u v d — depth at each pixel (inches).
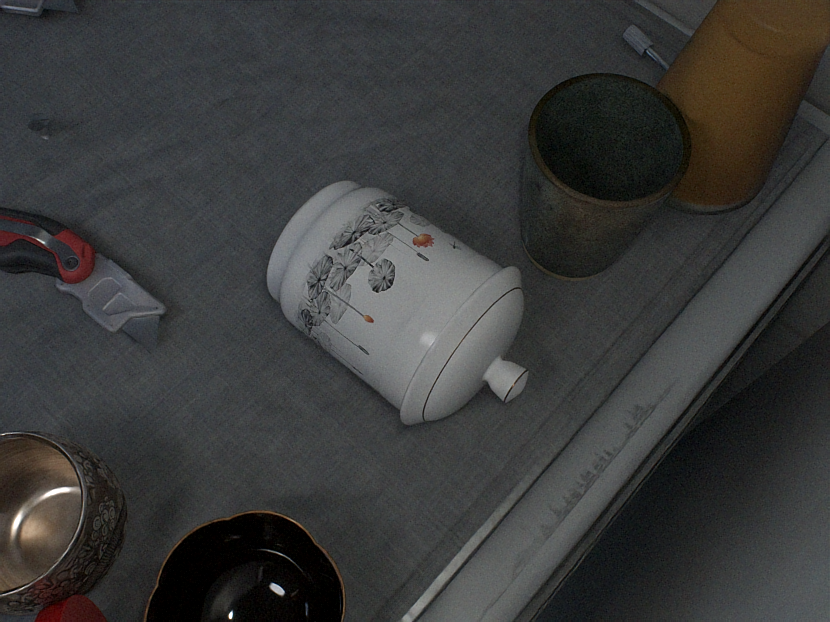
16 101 19.62
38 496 15.48
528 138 14.57
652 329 17.38
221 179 18.77
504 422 16.47
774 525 15.56
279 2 20.93
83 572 13.27
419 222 14.93
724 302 18.16
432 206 18.51
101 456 16.15
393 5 20.91
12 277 17.73
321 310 14.59
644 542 27.99
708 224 18.35
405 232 14.53
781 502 16.34
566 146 16.76
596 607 26.70
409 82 19.92
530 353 17.08
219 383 16.78
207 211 18.42
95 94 19.72
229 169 18.88
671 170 14.97
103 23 20.62
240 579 14.55
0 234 17.21
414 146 19.16
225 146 19.13
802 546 13.23
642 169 16.31
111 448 16.22
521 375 14.49
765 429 23.81
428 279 13.95
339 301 14.32
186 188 18.66
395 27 20.61
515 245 18.11
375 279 14.08
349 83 19.90
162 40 20.40
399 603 15.07
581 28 20.63
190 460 16.13
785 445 19.89
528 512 16.28
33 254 17.04
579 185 17.93
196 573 14.14
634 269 17.89
